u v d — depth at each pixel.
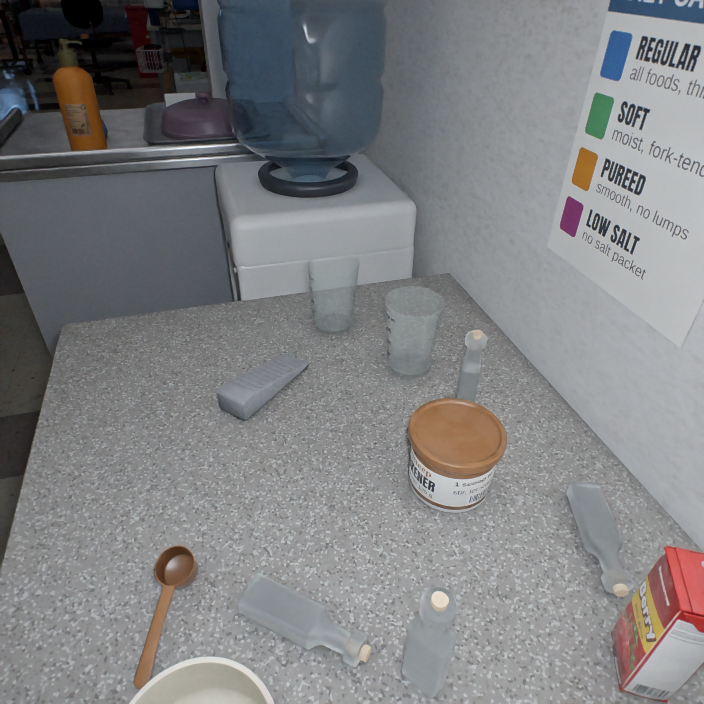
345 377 0.676
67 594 0.443
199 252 1.389
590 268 0.579
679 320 0.478
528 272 0.697
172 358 0.702
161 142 1.267
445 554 0.478
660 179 0.474
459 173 0.835
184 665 0.345
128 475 0.545
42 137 1.355
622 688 0.390
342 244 0.924
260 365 0.668
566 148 0.590
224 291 1.475
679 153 0.451
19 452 1.759
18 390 2.005
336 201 0.916
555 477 0.551
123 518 0.503
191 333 0.749
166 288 1.421
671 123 0.454
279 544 0.484
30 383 2.039
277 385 0.640
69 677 0.393
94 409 0.622
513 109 0.673
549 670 0.402
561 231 0.616
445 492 0.496
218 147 1.243
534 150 0.645
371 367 0.693
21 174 1.160
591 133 0.546
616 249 0.538
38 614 0.430
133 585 0.451
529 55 0.626
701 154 0.432
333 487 0.537
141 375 0.673
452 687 0.392
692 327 0.470
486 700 0.385
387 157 1.128
